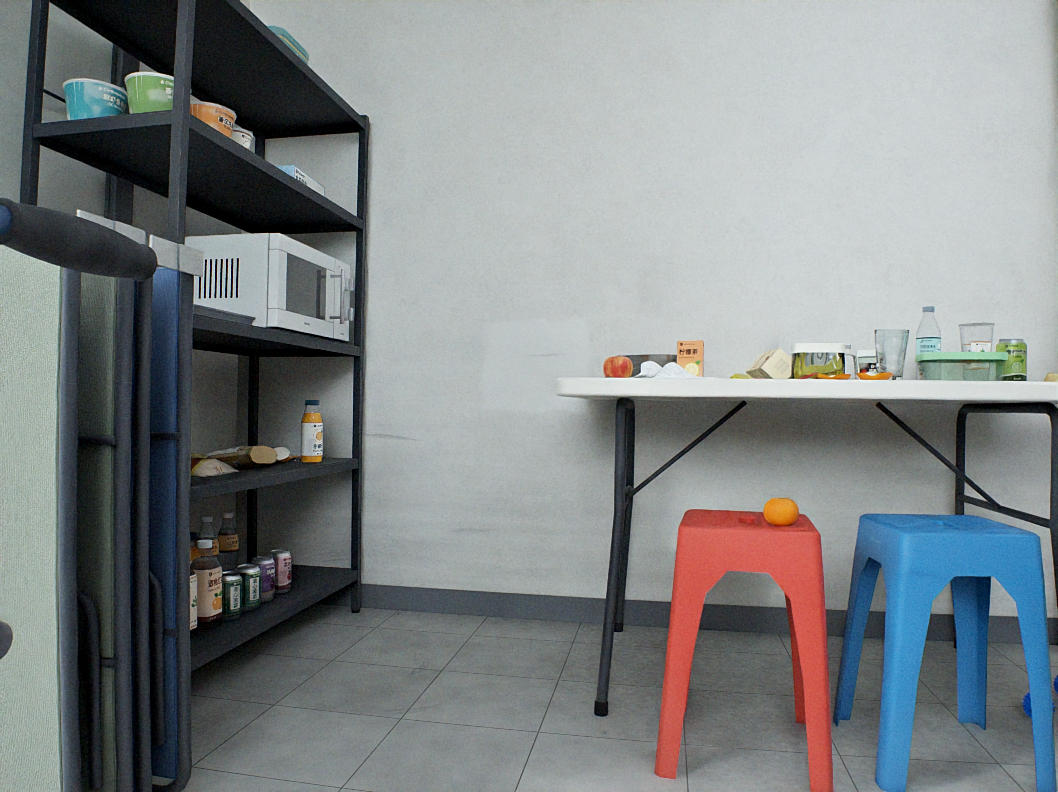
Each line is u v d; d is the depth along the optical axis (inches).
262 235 74.64
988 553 49.74
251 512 94.96
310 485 96.47
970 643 59.86
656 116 88.94
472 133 93.00
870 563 60.36
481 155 92.76
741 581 86.74
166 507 45.98
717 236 87.56
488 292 92.45
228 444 96.57
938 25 83.18
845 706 61.31
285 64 76.56
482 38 92.88
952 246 82.84
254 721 59.65
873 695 66.71
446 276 93.43
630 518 84.79
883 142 84.26
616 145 89.77
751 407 86.72
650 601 88.48
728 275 87.31
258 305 74.64
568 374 90.59
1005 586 49.45
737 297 87.10
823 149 85.46
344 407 95.71
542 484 91.04
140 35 69.71
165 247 42.90
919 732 58.63
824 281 85.36
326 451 96.11
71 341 36.20
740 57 87.21
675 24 88.60
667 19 88.78
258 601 73.70
